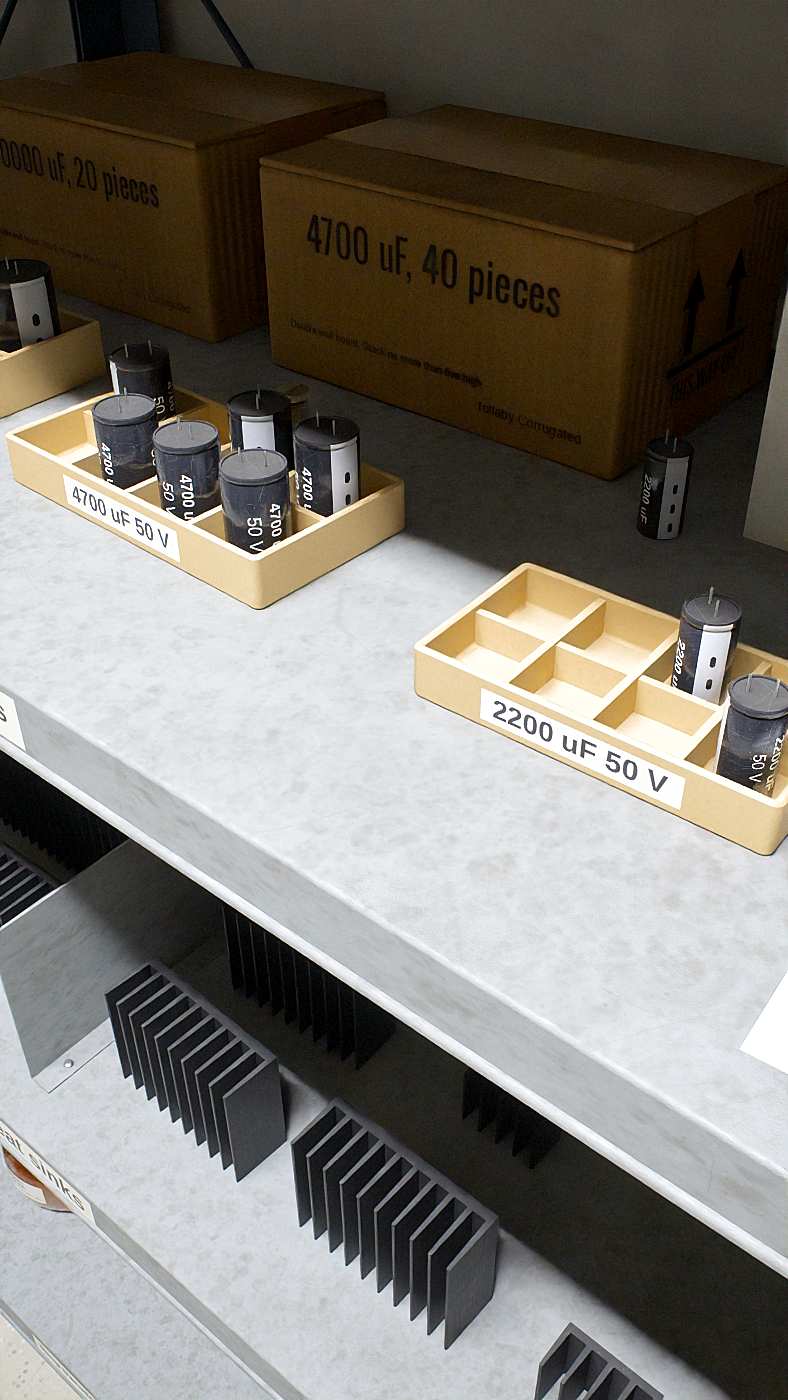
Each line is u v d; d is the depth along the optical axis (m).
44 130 0.656
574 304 0.495
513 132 0.601
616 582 0.465
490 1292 0.611
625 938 0.328
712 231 0.507
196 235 0.618
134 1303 0.980
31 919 0.666
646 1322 0.607
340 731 0.397
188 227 0.619
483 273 0.517
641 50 0.637
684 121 0.641
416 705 0.407
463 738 0.394
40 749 0.423
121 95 0.672
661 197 0.512
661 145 0.580
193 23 0.824
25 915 0.661
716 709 0.377
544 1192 0.662
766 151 0.621
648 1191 0.662
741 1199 0.288
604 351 0.497
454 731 0.396
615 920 0.333
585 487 0.524
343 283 0.570
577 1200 0.658
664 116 0.646
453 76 0.716
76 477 0.494
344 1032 0.716
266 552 0.442
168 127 0.614
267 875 0.361
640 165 0.553
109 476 0.495
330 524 0.460
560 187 0.525
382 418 0.579
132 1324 0.967
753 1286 0.620
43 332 0.591
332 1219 0.620
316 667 0.424
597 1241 0.640
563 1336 0.562
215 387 0.608
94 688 0.416
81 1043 0.739
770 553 0.481
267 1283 0.624
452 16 0.698
